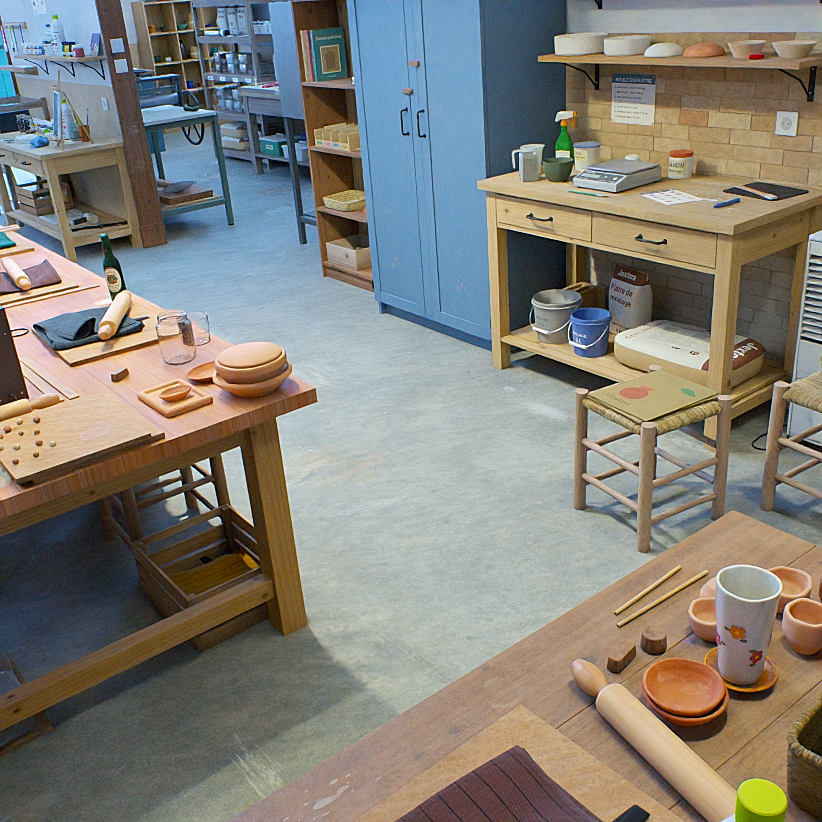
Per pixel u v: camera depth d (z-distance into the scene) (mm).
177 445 2130
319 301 5381
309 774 1193
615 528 3021
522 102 4040
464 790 1110
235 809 2103
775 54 3288
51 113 7578
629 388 2953
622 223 3428
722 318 3211
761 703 1246
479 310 4384
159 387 2360
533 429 3705
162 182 7669
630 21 3810
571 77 4130
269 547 2516
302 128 9264
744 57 3268
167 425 2185
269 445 2412
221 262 6301
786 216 3200
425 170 4358
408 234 4639
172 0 11805
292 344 4775
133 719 2388
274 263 6182
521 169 3841
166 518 3289
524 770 1126
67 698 2479
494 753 1181
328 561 2971
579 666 1281
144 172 6633
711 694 1234
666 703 1234
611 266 4300
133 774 2220
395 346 4642
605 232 3507
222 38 9235
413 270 4703
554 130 4208
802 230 3362
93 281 3343
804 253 3429
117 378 2452
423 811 1092
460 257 4370
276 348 2318
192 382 2413
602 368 3803
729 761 1162
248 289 5696
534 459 3481
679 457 3413
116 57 6278
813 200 3274
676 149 3817
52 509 2128
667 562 1550
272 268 6077
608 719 1212
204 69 9784
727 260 3120
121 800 2151
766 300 3708
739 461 3355
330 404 4067
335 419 3925
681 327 3804
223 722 2355
